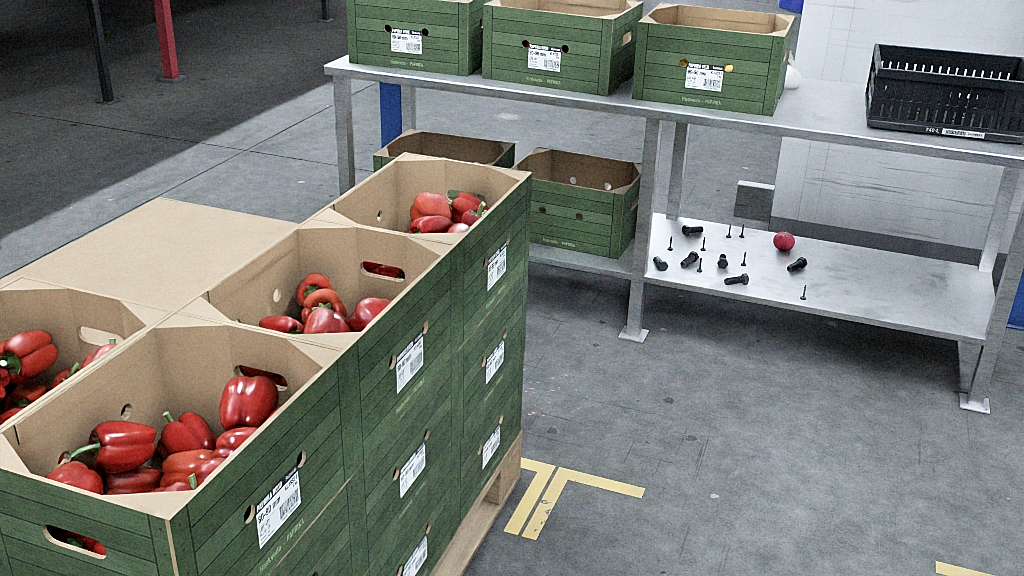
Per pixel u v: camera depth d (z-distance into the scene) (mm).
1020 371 2984
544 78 2890
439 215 2034
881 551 2255
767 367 2964
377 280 1839
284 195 4073
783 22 2817
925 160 3406
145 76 5614
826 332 3167
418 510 1815
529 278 3452
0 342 1571
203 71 5741
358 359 1456
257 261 1681
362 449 1529
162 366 1488
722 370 2941
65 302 1571
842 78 3388
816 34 3357
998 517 2373
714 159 4621
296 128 4855
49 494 1140
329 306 1678
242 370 1533
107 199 3982
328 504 1450
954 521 2355
